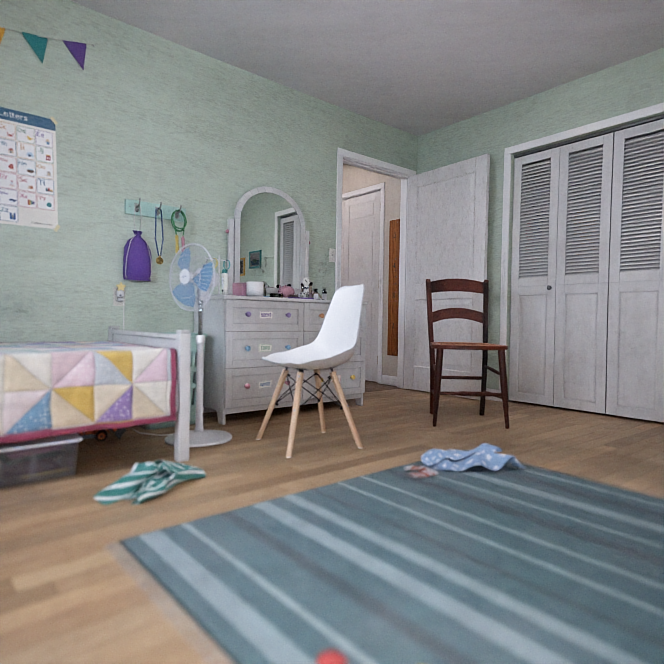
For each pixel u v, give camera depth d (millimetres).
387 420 3327
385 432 2969
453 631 1079
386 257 5215
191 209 3427
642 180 3480
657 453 2624
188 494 1888
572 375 3812
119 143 3123
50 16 2884
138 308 3213
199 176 3460
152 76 3246
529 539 1537
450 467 2209
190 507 1759
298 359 2824
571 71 3652
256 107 3738
